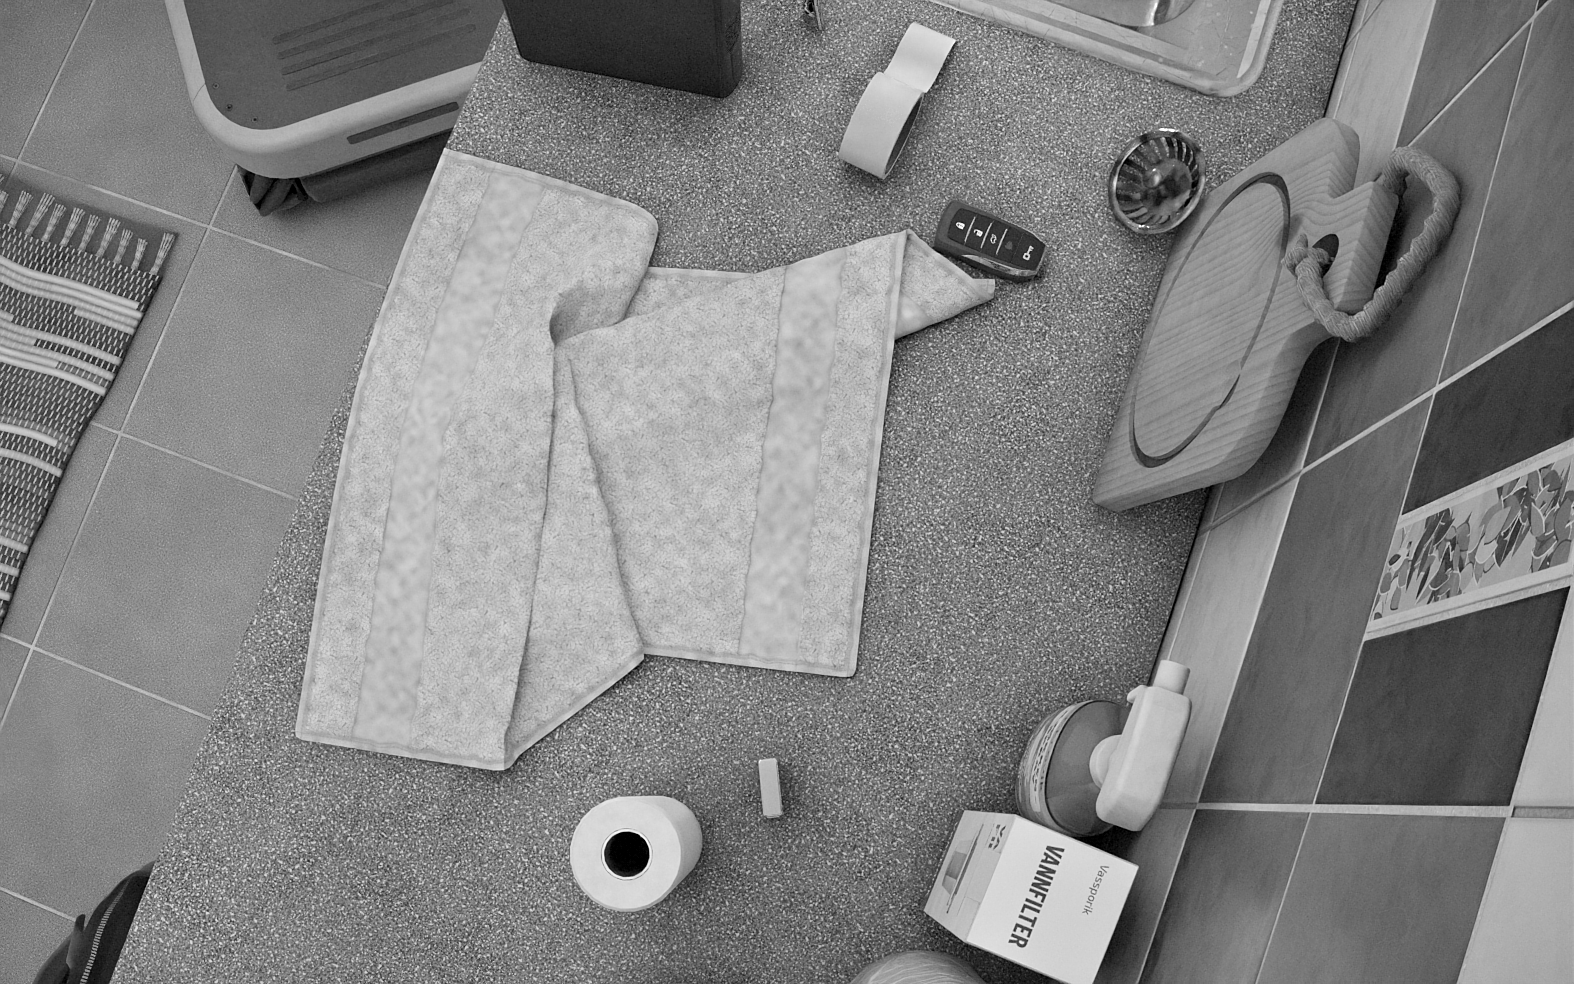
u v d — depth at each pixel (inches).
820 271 46.35
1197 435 40.03
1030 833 34.31
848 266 46.43
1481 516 24.61
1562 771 19.04
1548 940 17.87
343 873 44.41
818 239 47.39
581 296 45.65
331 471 46.27
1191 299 43.77
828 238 47.39
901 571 45.80
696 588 45.55
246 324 84.65
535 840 44.57
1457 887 20.82
